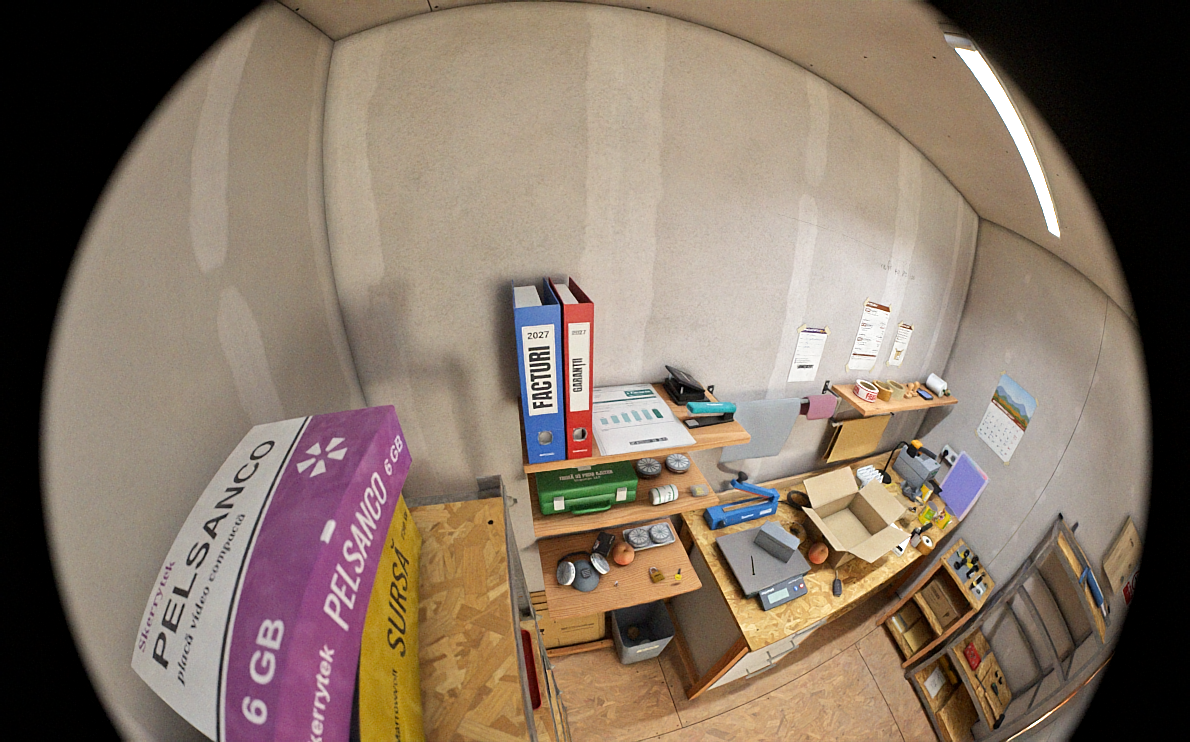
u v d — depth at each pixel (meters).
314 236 0.487
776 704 1.371
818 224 0.775
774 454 1.341
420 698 0.232
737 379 1.067
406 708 0.199
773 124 0.571
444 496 0.465
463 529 0.401
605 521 0.927
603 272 0.783
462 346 0.813
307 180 0.395
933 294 1.007
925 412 1.541
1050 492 0.614
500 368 0.875
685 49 0.422
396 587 0.268
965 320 1.114
